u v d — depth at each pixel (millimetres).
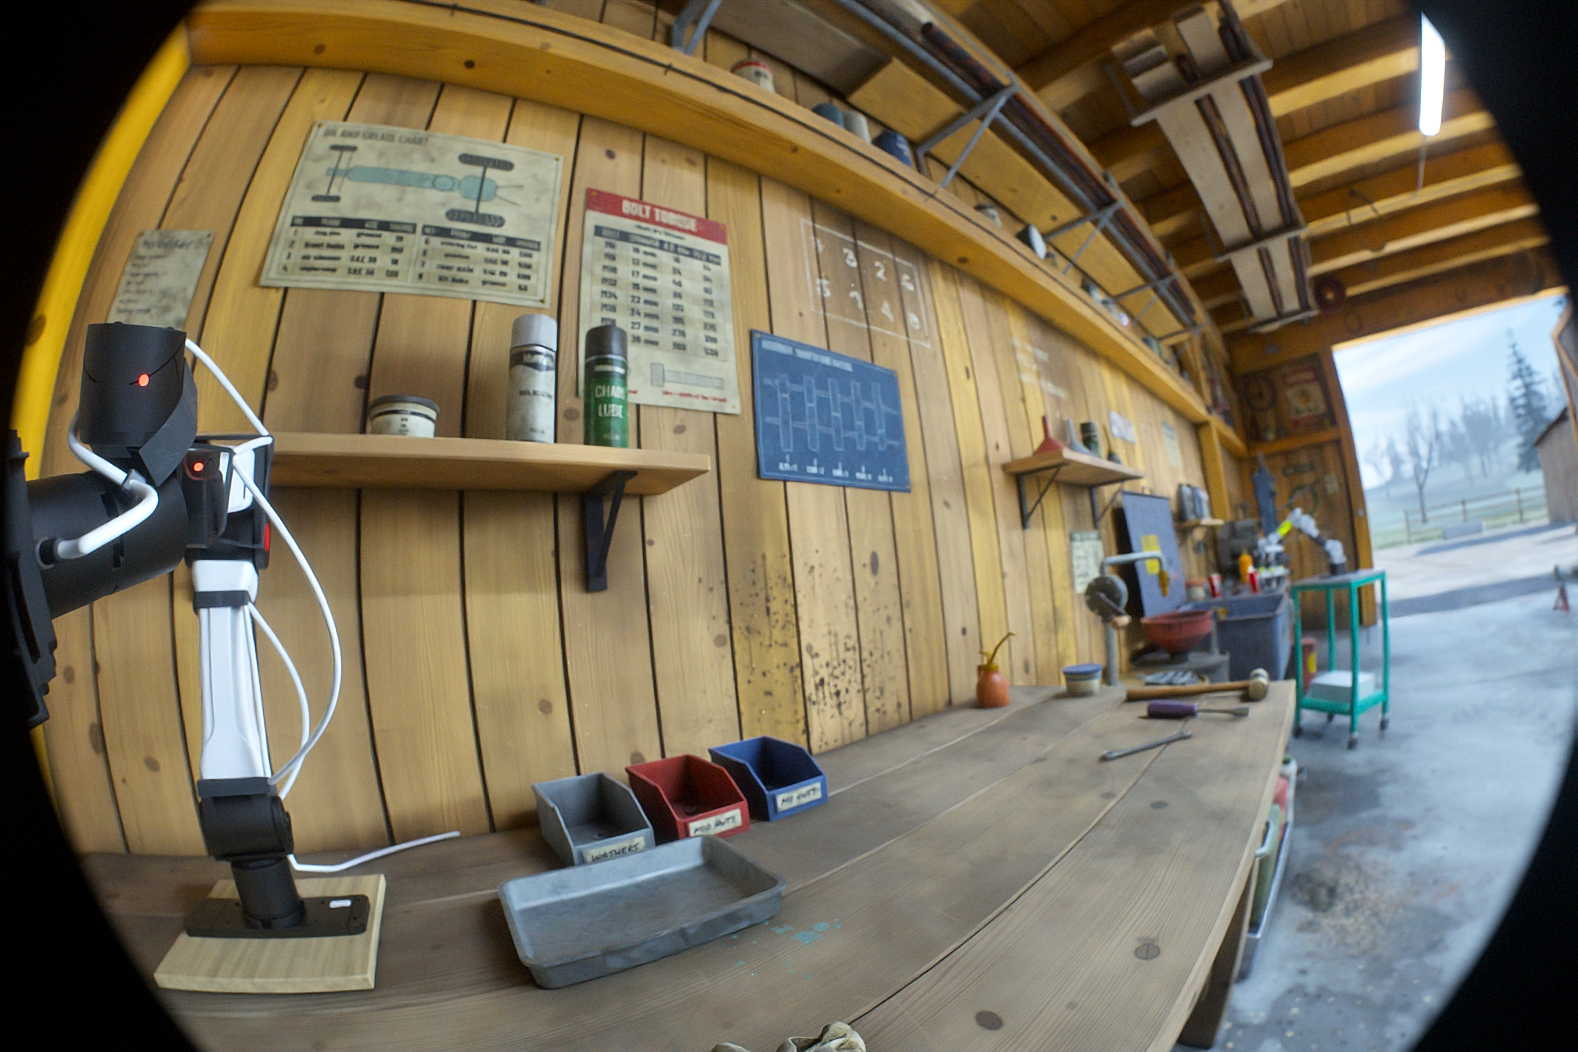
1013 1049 233
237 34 354
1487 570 4333
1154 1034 206
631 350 878
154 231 367
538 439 656
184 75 339
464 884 470
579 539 788
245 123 448
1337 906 911
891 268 1373
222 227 451
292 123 507
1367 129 1799
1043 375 1854
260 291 503
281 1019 182
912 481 1281
